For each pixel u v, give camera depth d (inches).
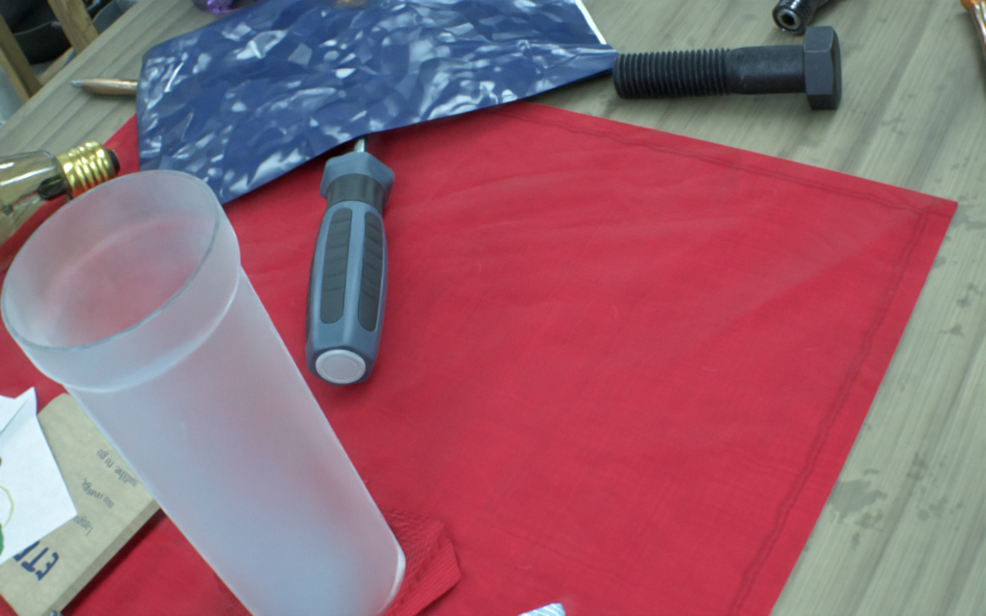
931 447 13.15
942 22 18.44
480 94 18.69
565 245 16.72
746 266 15.67
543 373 15.21
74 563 14.31
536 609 12.89
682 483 13.60
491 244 17.08
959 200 15.66
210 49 21.16
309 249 17.93
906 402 13.66
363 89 19.27
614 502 13.64
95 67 23.76
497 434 14.71
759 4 19.82
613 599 12.77
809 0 18.59
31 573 14.56
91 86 22.64
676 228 16.46
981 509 12.43
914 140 16.67
